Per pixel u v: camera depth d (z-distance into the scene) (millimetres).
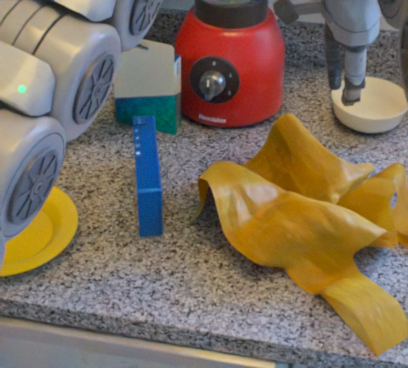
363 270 838
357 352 748
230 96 1004
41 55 429
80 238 876
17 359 917
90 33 437
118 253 856
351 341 759
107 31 450
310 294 809
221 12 963
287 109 1096
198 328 770
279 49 1014
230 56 979
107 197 935
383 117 1070
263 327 772
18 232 453
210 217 907
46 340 820
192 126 1059
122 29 474
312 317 783
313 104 1107
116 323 789
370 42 760
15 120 414
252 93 1013
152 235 873
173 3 1194
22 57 423
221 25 975
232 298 803
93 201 929
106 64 466
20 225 452
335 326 774
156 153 883
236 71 983
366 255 857
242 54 979
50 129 427
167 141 1030
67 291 810
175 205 924
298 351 758
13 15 437
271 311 789
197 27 989
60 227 866
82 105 459
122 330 795
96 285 817
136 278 826
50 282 820
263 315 785
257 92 1015
